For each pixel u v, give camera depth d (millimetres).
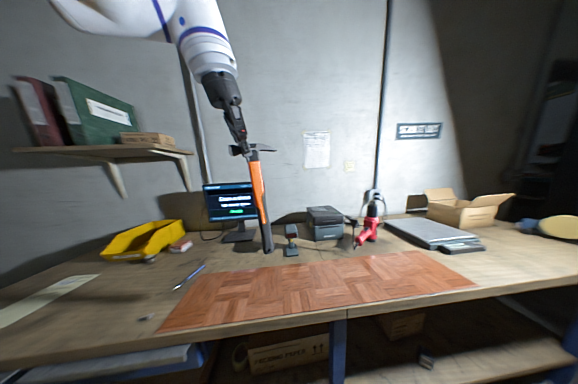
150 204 977
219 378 697
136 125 835
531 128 1163
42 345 359
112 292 516
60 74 782
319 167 1044
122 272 624
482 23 953
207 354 436
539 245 665
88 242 987
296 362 720
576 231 643
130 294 503
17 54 747
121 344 360
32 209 908
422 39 936
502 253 622
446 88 1021
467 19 939
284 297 457
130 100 840
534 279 480
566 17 1003
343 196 1116
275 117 943
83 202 930
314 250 718
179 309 434
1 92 772
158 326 391
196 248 796
